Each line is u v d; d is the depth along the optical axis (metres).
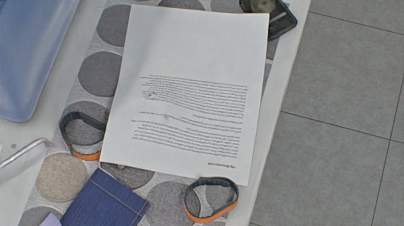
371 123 1.971
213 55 1.212
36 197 1.125
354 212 1.881
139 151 1.132
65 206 1.120
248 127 1.165
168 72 1.199
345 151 1.942
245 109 1.177
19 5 1.001
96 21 1.238
